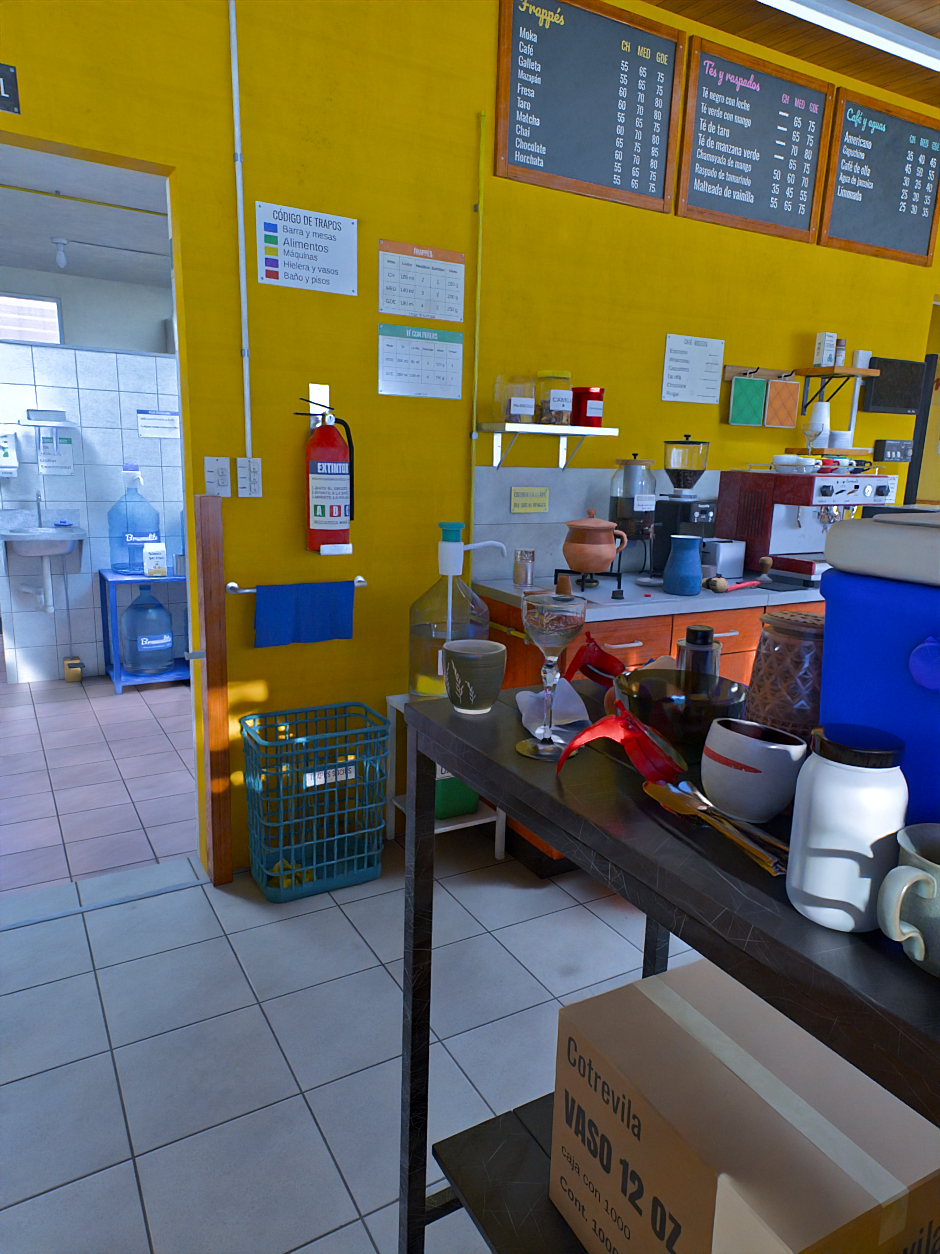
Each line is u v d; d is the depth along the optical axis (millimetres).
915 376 3848
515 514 2981
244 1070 1861
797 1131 972
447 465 2818
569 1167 1168
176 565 4601
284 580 2612
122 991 2114
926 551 645
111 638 4887
